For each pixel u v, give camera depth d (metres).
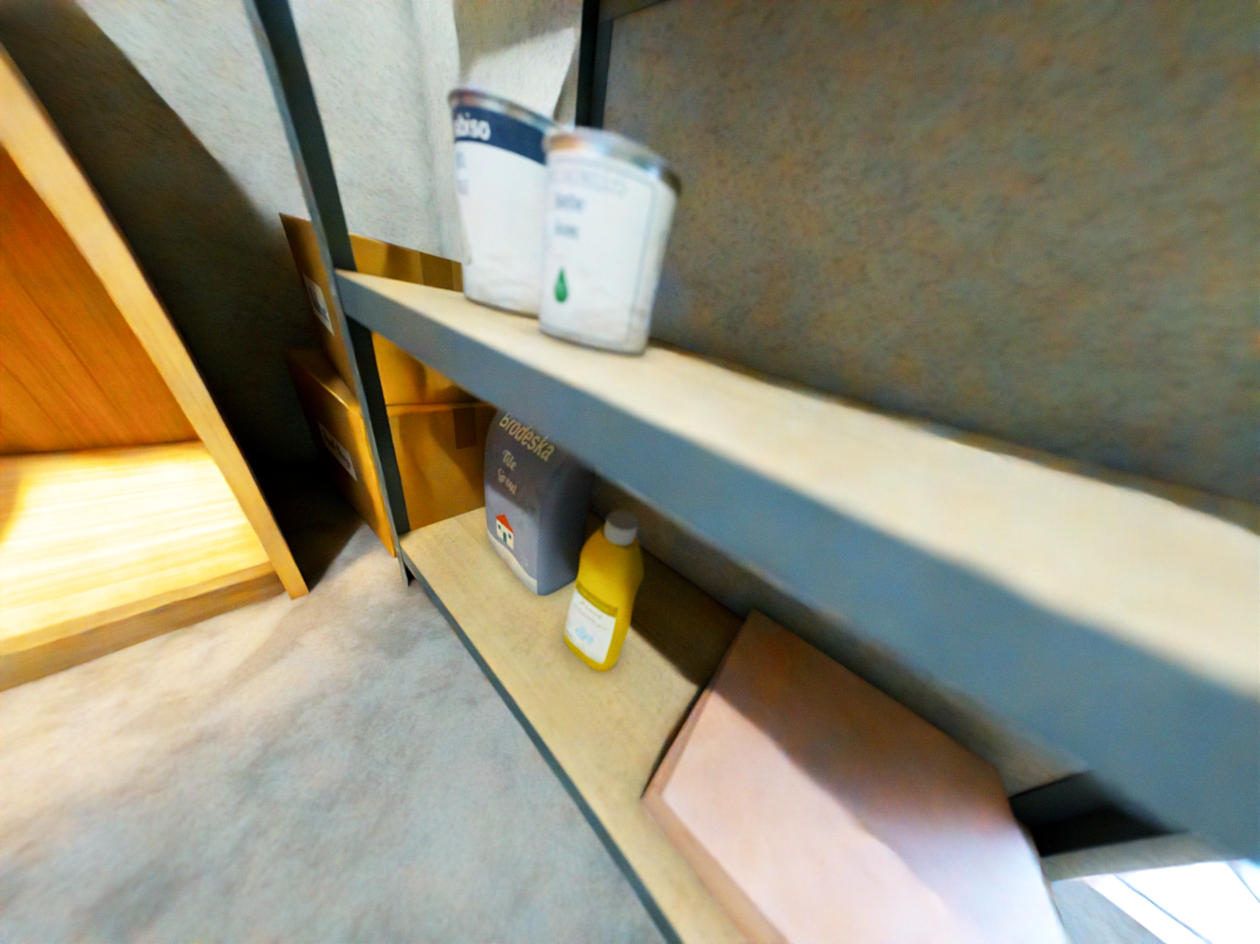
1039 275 0.303
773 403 0.245
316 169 0.350
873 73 0.332
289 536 0.699
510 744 0.470
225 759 0.408
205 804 0.378
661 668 0.495
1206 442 0.281
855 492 0.117
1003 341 0.325
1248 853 0.081
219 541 0.543
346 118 0.710
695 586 0.663
